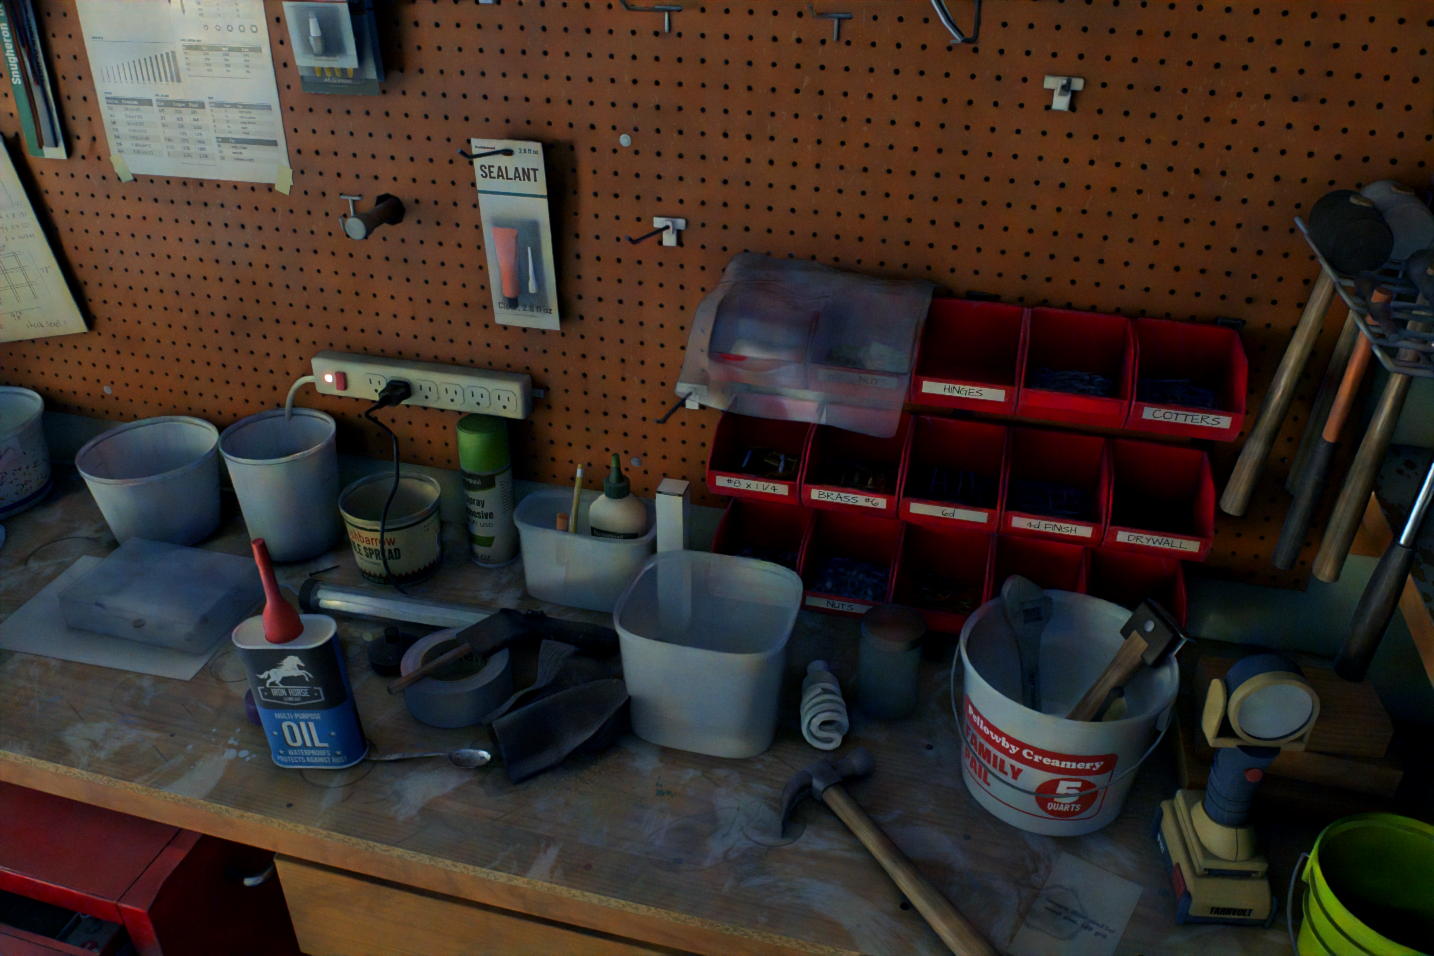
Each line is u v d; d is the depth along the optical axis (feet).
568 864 3.529
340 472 5.318
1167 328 3.857
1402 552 2.940
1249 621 4.467
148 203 4.771
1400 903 3.210
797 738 4.031
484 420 4.727
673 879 3.481
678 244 4.242
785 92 3.872
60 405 5.479
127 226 4.857
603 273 4.380
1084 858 3.555
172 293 4.968
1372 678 4.445
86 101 4.607
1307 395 3.901
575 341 4.556
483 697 4.045
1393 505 3.589
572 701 3.964
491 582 4.850
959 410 4.240
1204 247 3.833
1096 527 3.833
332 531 5.030
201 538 5.102
